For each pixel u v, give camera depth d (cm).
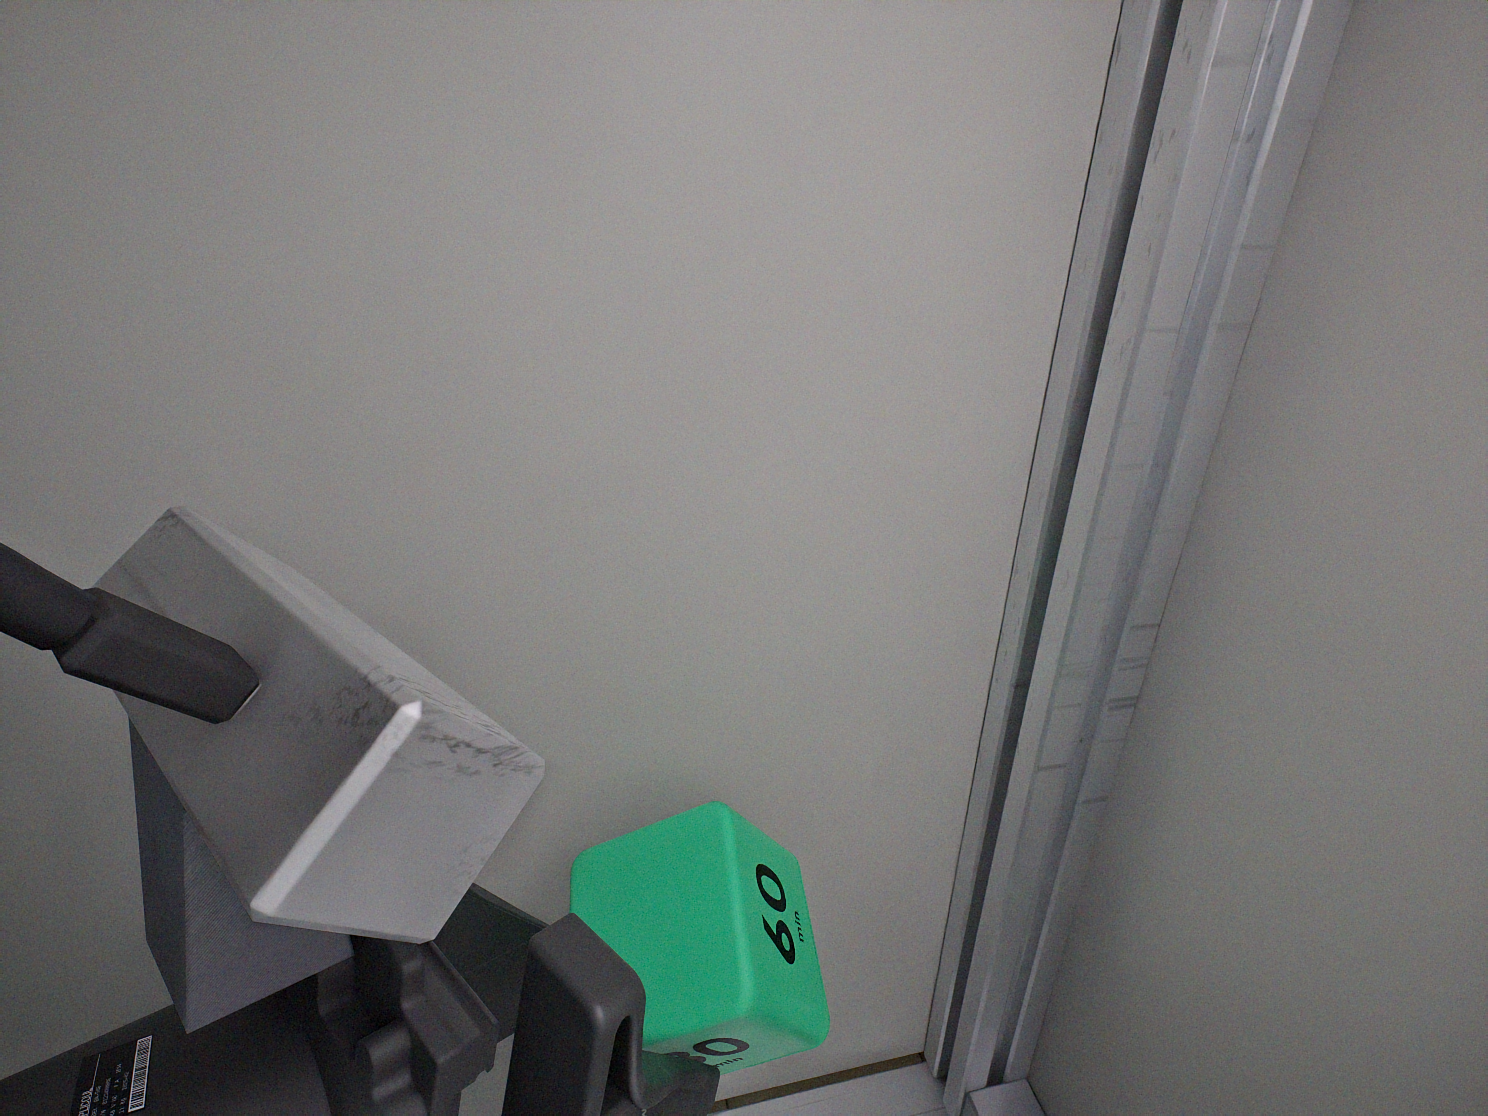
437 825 8.2
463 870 8.7
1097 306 23.3
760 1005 18.7
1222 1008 25.6
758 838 23.0
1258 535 22.5
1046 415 25.9
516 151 19.4
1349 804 20.5
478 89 18.6
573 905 22.0
